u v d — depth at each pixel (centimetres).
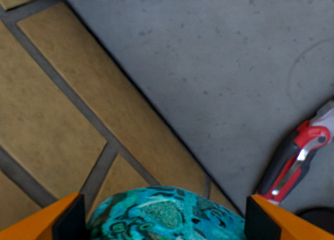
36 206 13.6
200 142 28.5
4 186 12.6
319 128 23.2
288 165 25.4
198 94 25.7
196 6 21.6
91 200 17.1
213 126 27.2
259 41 22.1
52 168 15.6
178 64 24.5
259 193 28.6
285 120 25.4
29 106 16.1
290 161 25.1
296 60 22.3
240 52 22.9
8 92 15.2
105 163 19.6
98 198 17.3
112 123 21.9
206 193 29.5
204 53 23.6
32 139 15.3
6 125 14.3
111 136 21.4
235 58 23.3
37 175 14.6
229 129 27.1
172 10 22.1
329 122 23.1
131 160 22.1
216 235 10.0
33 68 17.6
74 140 17.9
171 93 26.2
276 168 26.1
